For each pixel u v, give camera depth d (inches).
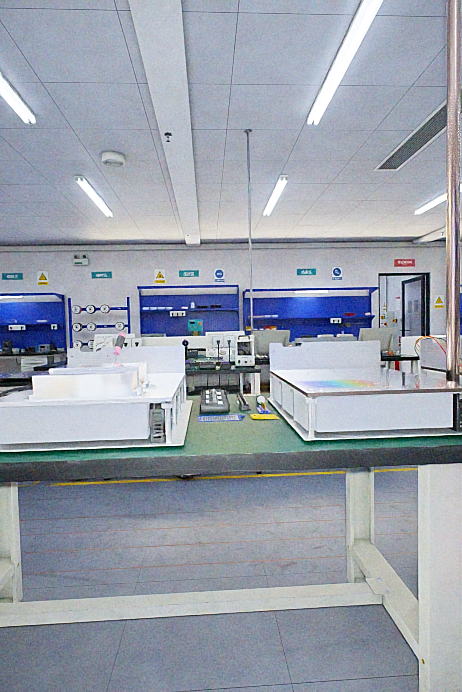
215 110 117.42
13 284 286.97
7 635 58.90
